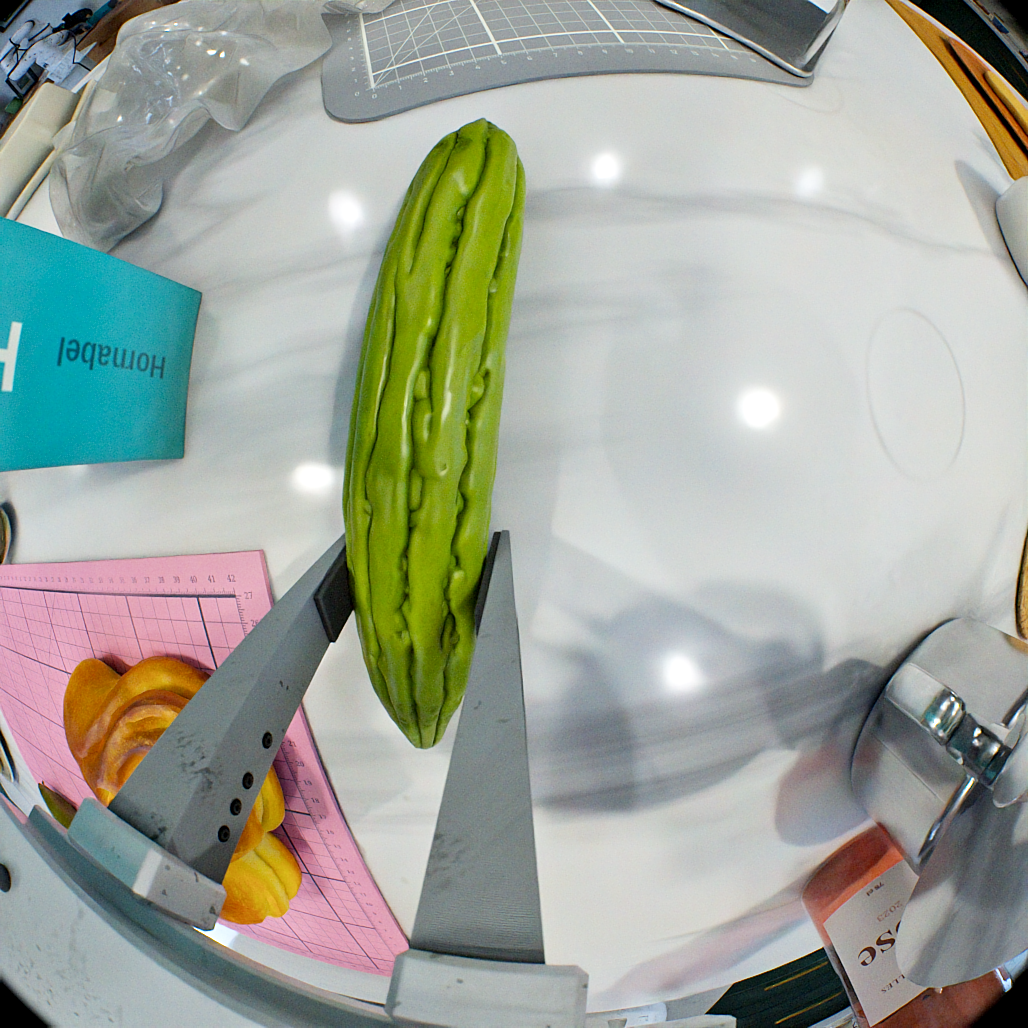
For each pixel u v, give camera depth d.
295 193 0.123
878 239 0.111
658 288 0.121
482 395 0.098
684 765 0.136
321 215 0.124
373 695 0.140
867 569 0.125
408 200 0.094
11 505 0.149
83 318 0.076
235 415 0.133
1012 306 0.103
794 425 0.122
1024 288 0.099
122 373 0.098
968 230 0.102
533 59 0.110
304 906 0.158
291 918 0.161
